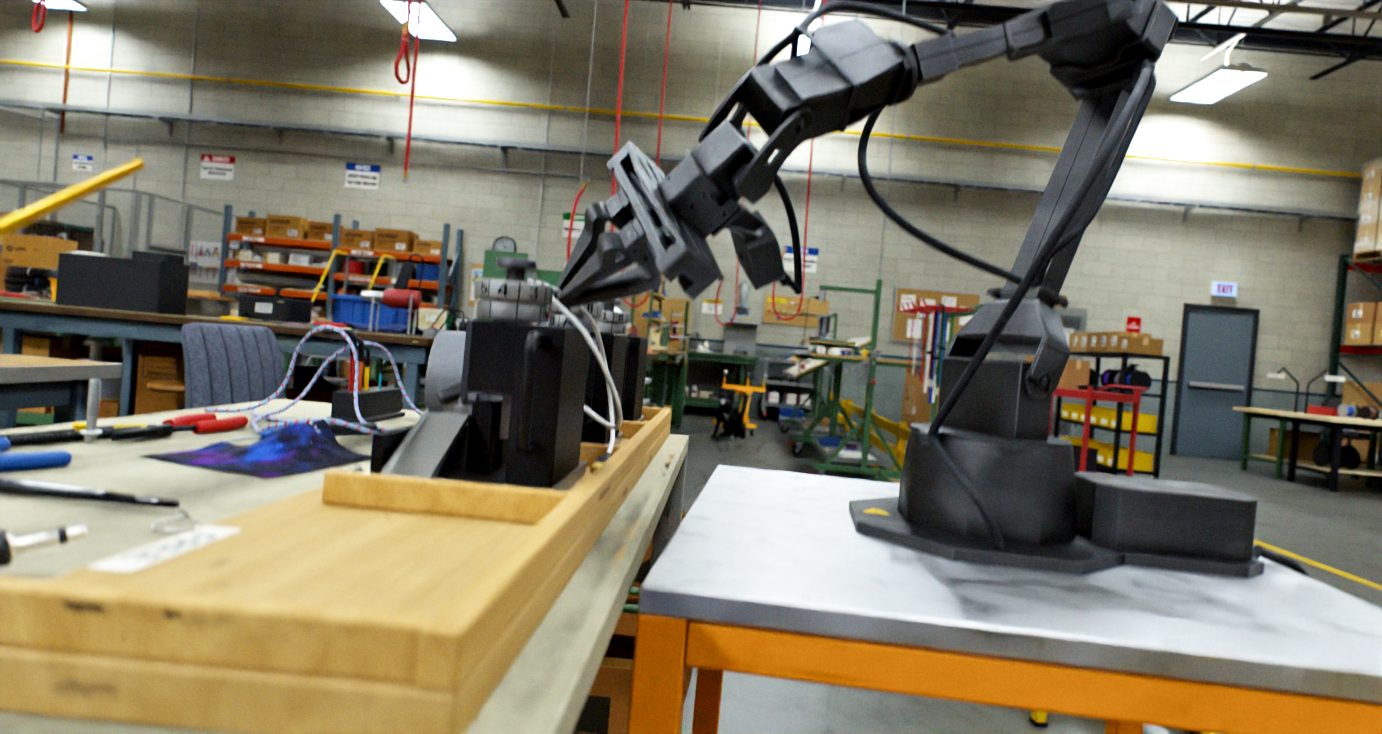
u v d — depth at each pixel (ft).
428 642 0.741
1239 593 1.730
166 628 0.752
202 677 0.746
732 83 37.571
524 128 37.775
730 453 23.711
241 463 1.999
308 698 0.744
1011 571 1.744
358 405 2.952
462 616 0.778
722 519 2.011
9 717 0.745
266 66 37.966
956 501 1.933
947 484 1.954
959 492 1.928
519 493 1.422
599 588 1.280
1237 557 1.919
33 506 1.468
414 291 10.587
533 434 1.580
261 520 1.286
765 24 37.511
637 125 37.676
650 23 37.609
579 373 1.772
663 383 24.336
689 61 37.596
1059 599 1.557
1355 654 1.380
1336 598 1.763
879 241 37.531
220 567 1.040
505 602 0.893
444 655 0.741
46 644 0.755
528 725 0.816
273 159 38.011
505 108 37.781
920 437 1.995
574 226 37.778
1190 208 36.706
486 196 37.846
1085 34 2.044
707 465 20.912
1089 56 2.206
